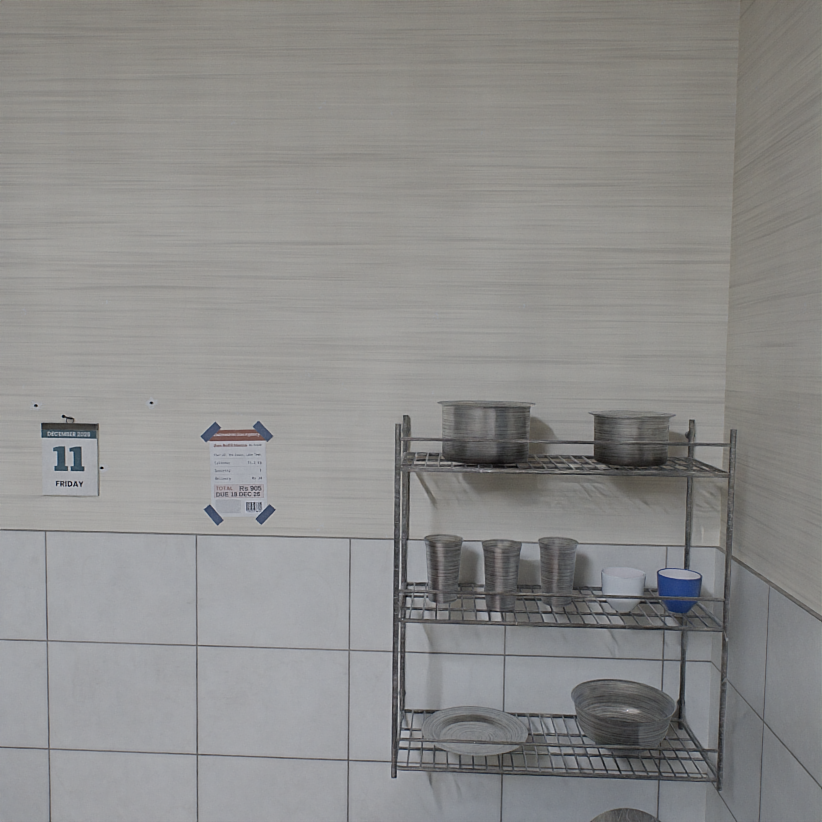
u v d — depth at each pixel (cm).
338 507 152.2
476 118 146.3
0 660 156.5
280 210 149.1
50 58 149.5
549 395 148.8
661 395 147.8
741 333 139.3
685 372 147.3
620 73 144.5
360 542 151.4
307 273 149.6
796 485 116.4
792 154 119.6
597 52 144.4
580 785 152.3
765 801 123.3
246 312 150.7
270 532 153.2
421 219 147.9
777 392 123.7
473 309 148.5
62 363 153.1
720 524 148.5
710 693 149.5
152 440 153.2
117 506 154.4
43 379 153.5
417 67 146.2
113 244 151.1
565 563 135.2
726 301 146.1
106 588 154.5
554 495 150.0
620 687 147.3
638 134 145.0
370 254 148.8
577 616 150.2
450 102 146.3
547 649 150.9
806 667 110.0
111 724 156.2
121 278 151.5
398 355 149.8
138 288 151.4
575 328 147.8
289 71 147.4
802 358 115.1
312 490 152.2
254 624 153.5
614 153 145.4
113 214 150.8
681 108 144.3
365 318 149.6
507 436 130.4
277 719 154.4
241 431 152.1
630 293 146.9
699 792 151.2
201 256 150.4
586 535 150.1
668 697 140.5
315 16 146.5
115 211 150.7
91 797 157.4
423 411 150.2
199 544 153.0
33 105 150.2
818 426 109.8
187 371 152.0
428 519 151.5
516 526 150.7
